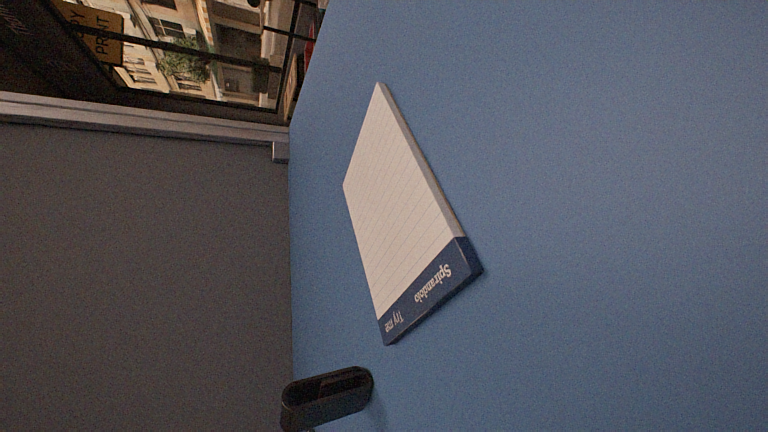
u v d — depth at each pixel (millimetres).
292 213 637
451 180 134
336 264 315
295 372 622
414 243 151
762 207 53
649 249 68
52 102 496
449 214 131
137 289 551
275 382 641
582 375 82
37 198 503
